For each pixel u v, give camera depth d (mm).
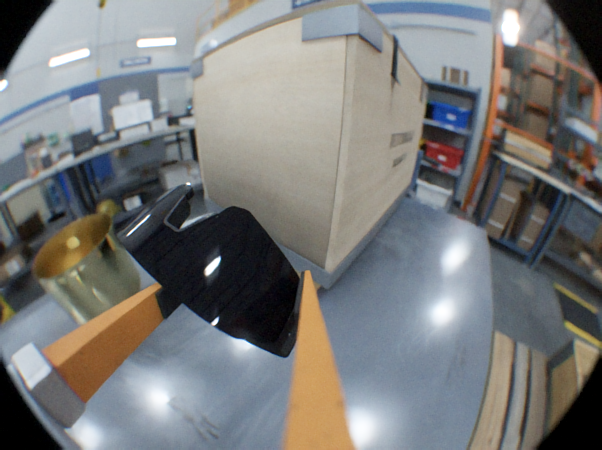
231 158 389
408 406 196
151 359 240
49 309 224
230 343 300
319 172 264
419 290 404
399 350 287
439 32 1381
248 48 244
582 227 599
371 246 546
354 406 211
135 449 96
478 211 1848
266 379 250
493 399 360
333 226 285
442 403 185
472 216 1995
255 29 218
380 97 244
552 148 1002
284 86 239
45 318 199
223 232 89
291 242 366
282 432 178
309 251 342
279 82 240
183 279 71
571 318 517
